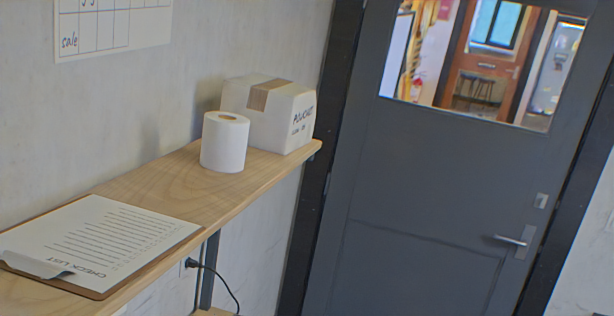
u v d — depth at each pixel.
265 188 1.370
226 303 2.432
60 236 0.974
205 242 2.014
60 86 1.097
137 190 1.210
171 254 0.992
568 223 2.692
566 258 2.752
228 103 1.581
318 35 2.577
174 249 1.002
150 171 1.318
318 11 2.477
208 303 2.054
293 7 2.172
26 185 1.087
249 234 2.459
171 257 0.986
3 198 1.040
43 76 1.047
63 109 1.124
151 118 1.441
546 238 2.745
